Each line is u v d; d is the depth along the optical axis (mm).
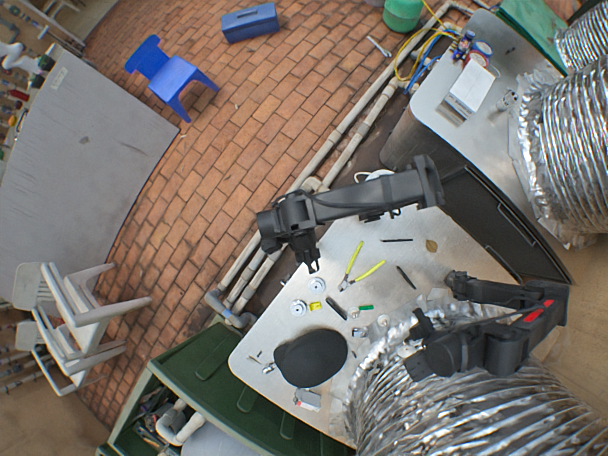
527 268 1042
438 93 772
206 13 1593
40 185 1034
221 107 1543
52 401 1344
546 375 371
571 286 824
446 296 757
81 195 1284
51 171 1060
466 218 1161
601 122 341
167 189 1568
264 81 1514
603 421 129
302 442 893
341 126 1395
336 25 1475
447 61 768
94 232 1459
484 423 286
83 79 947
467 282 609
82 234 1395
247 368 823
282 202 438
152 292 1568
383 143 1427
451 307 750
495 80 744
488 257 744
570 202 589
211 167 1538
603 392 328
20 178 903
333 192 409
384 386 631
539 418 223
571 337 663
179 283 1545
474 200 946
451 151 802
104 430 1604
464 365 283
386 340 767
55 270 1016
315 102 1476
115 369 1613
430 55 1399
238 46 1545
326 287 801
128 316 1593
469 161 763
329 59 1472
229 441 881
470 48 755
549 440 166
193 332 1529
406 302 774
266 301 1480
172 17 1637
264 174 1498
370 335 781
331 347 727
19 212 970
